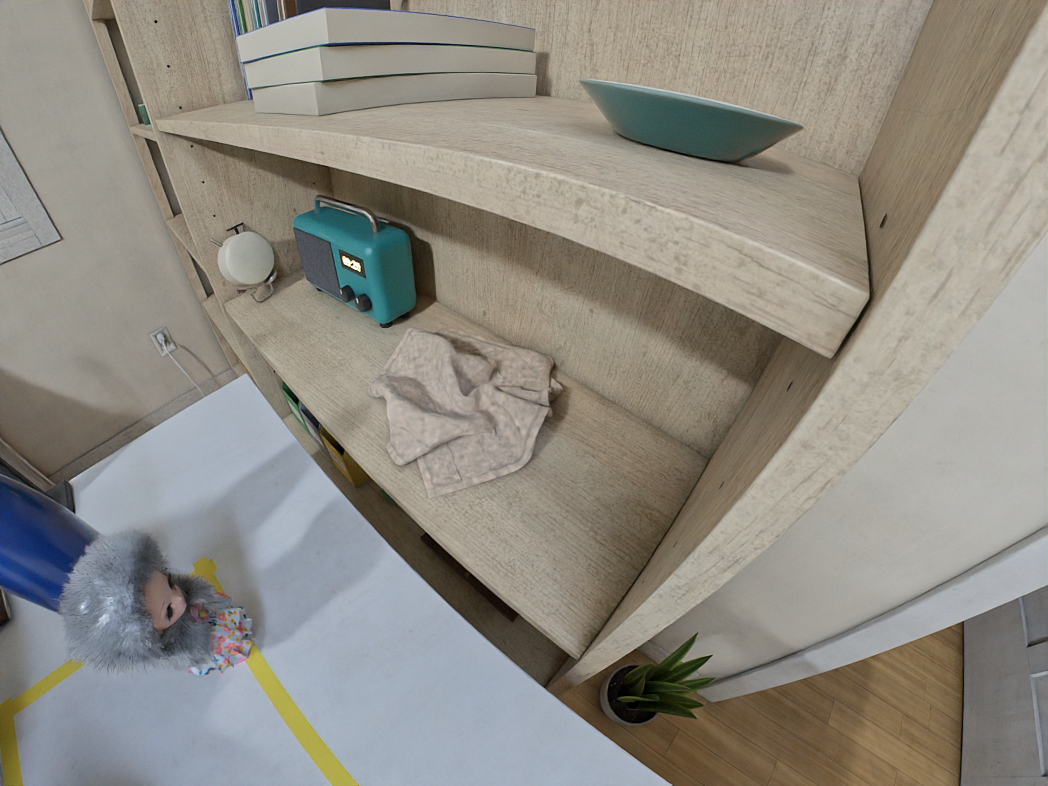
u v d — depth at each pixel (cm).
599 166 11.3
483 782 22.8
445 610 32.4
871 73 19.3
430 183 13.4
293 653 28.0
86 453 115.3
